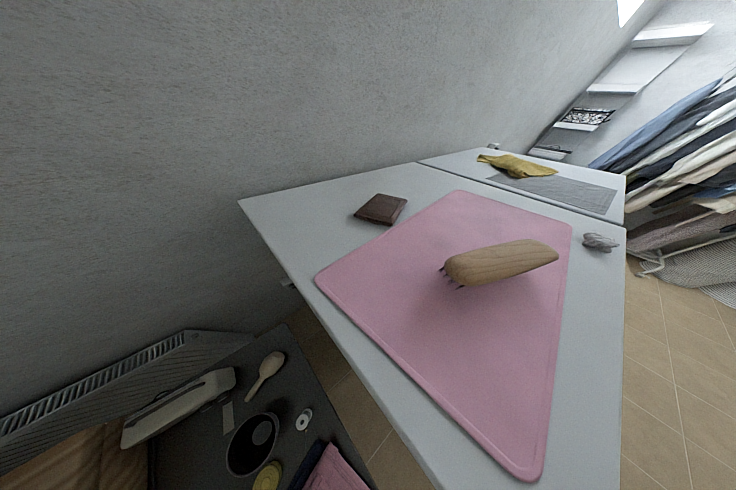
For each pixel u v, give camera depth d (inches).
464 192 16.87
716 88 40.79
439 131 25.76
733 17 39.92
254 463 12.42
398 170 21.12
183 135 10.36
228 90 10.13
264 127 12.48
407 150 24.47
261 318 36.41
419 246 10.30
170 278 16.79
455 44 16.82
